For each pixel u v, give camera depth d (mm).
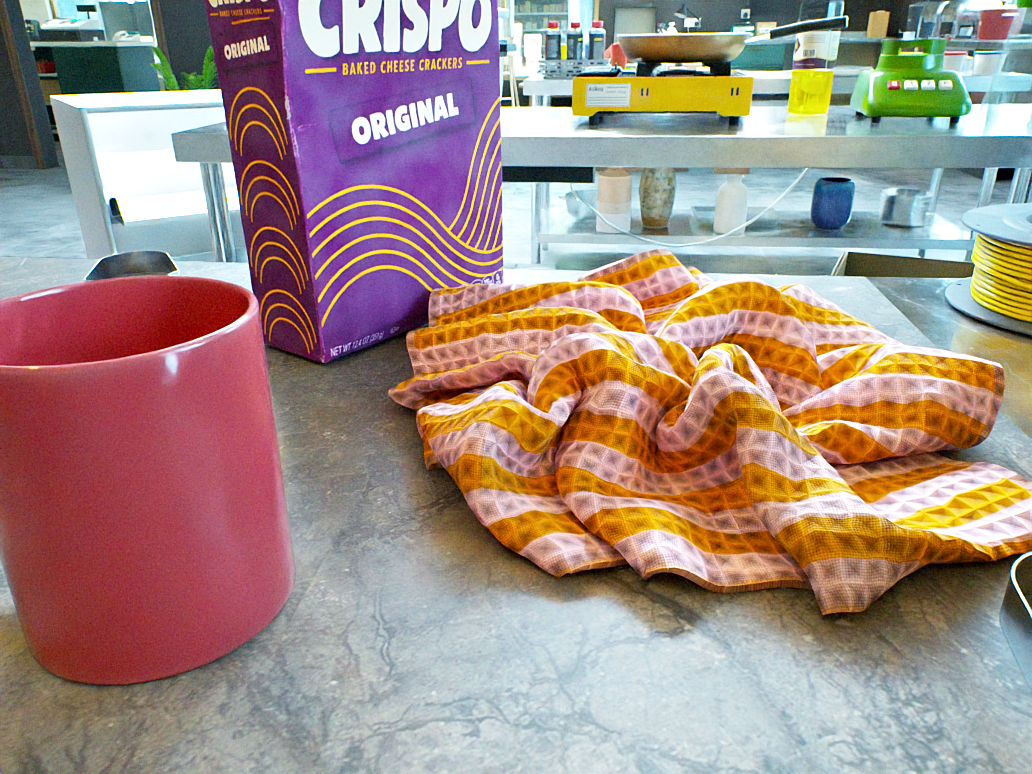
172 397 205
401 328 482
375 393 415
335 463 347
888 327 498
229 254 1648
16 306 243
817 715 218
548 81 3115
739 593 265
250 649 243
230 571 232
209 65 5628
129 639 223
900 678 230
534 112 1877
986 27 5907
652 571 259
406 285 472
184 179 2612
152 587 219
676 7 9123
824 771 202
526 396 353
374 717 218
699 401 301
